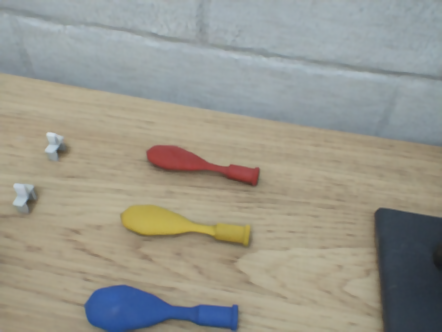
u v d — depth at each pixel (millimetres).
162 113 455
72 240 350
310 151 434
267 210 382
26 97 455
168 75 466
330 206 390
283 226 373
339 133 454
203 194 389
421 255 344
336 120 474
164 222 349
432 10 371
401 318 309
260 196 392
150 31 430
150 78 474
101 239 352
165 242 354
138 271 336
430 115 450
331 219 381
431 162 435
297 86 449
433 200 404
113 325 297
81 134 426
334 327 319
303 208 387
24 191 351
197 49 438
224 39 422
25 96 456
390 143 449
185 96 484
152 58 453
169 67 458
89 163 403
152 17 418
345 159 430
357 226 378
